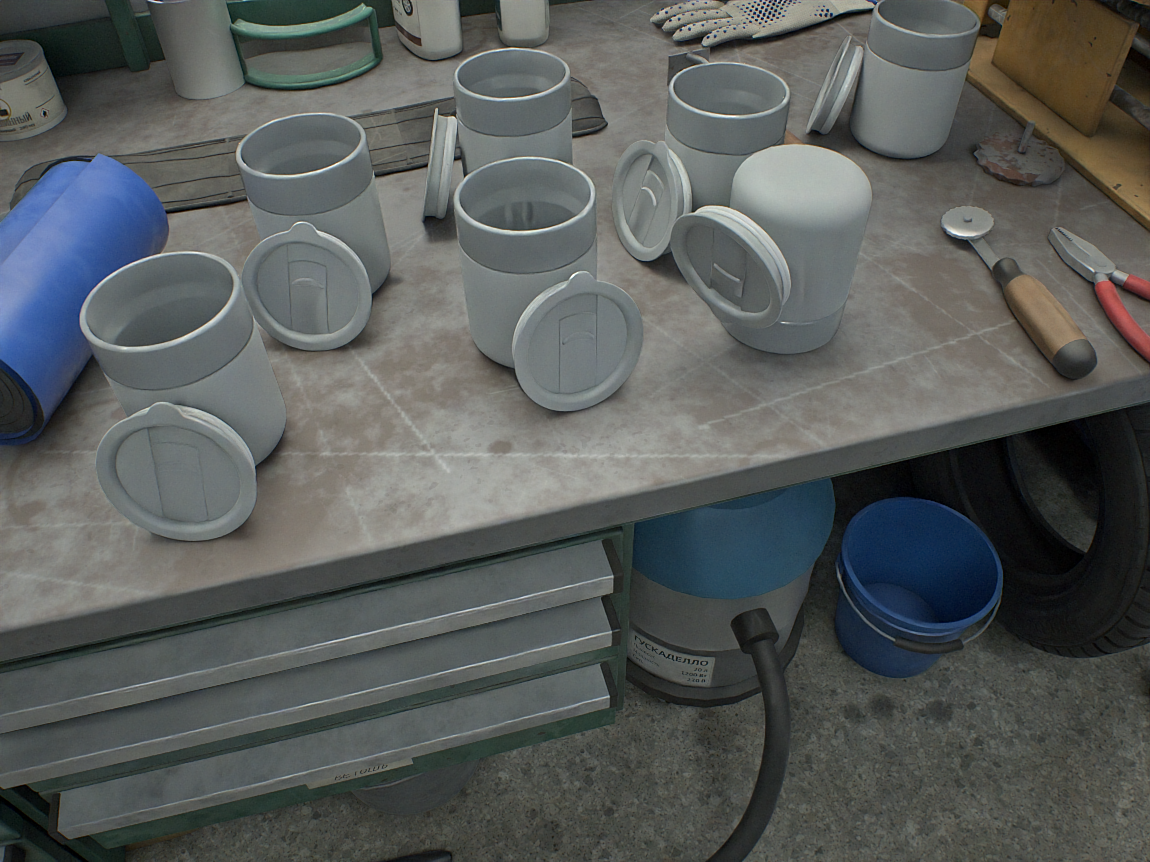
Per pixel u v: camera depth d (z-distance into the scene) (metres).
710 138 0.594
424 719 0.688
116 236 0.580
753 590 1.078
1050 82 0.781
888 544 1.419
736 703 1.353
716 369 0.579
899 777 1.268
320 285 0.574
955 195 0.713
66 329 0.531
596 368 0.551
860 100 0.739
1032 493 1.615
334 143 0.608
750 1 0.943
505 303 0.533
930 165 0.744
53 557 0.486
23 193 0.711
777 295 0.507
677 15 0.919
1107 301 0.604
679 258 0.558
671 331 0.605
